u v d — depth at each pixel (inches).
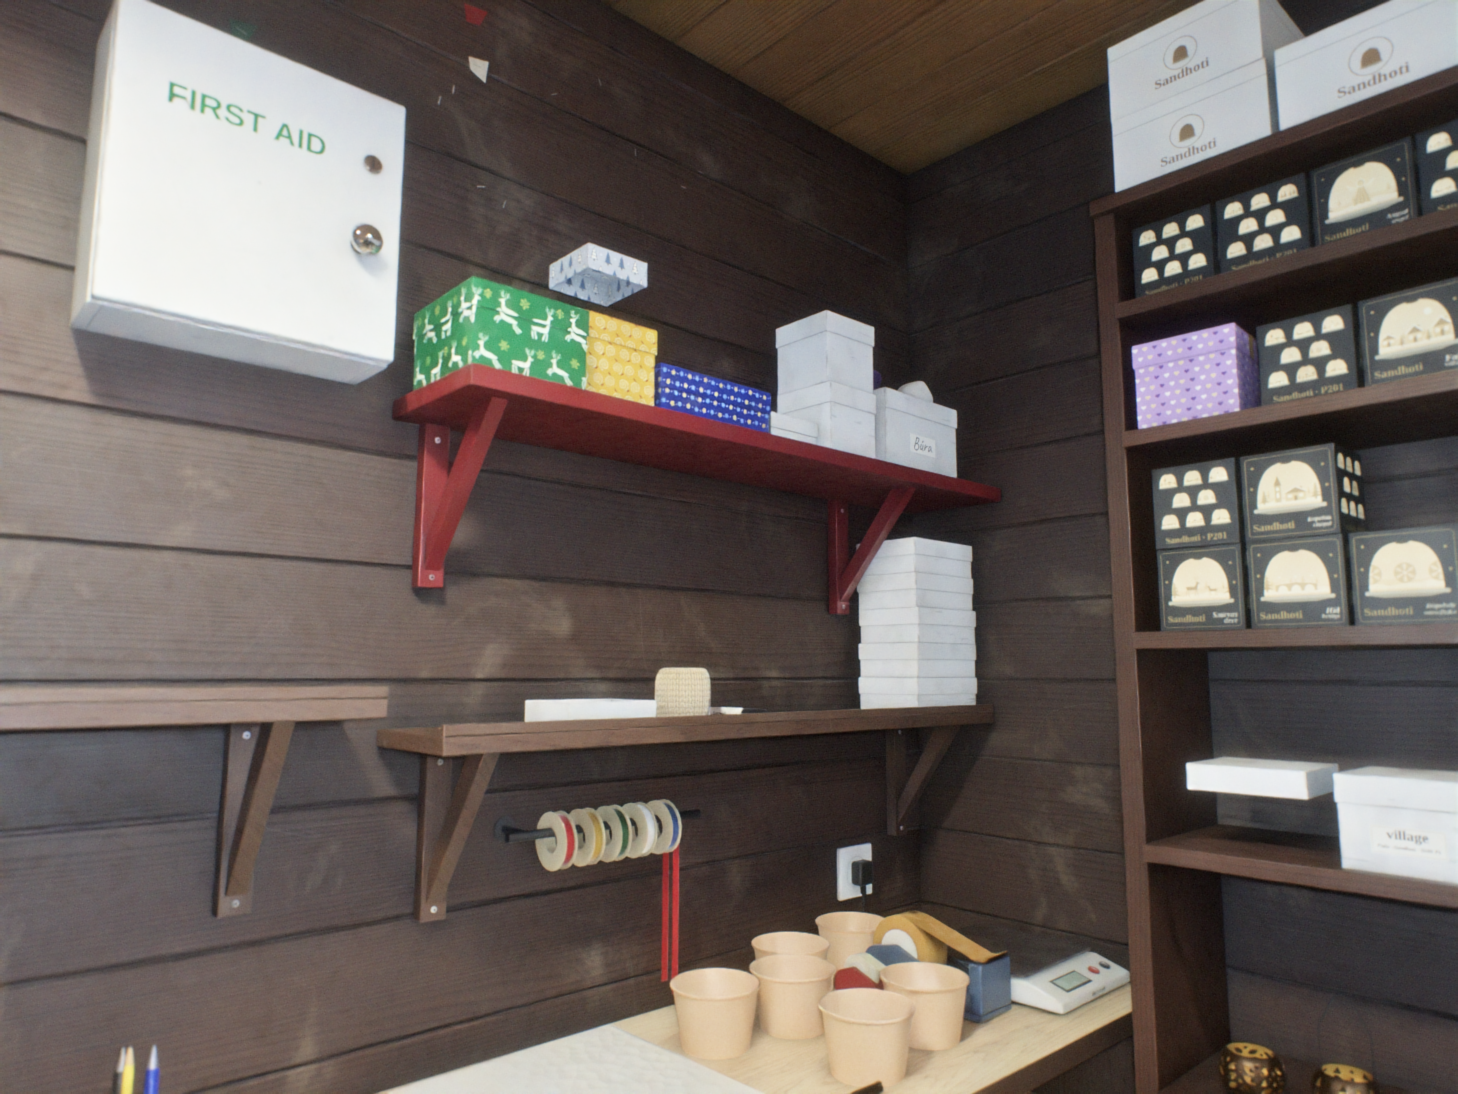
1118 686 50.13
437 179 48.07
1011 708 65.00
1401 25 43.40
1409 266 44.74
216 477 39.89
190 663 38.60
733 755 57.94
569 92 54.17
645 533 54.94
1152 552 52.03
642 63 58.22
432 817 43.94
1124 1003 53.47
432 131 48.12
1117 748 59.37
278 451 41.66
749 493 60.92
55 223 36.86
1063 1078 58.84
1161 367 50.28
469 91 49.78
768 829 59.34
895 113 67.33
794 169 66.83
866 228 71.84
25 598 35.15
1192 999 50.31
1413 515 49.07
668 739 46.16
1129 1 56.02
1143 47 52.59
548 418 44.83
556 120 53.38
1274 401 46.17
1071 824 61.13
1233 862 44.85
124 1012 36.03
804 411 57.67
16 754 34.55
